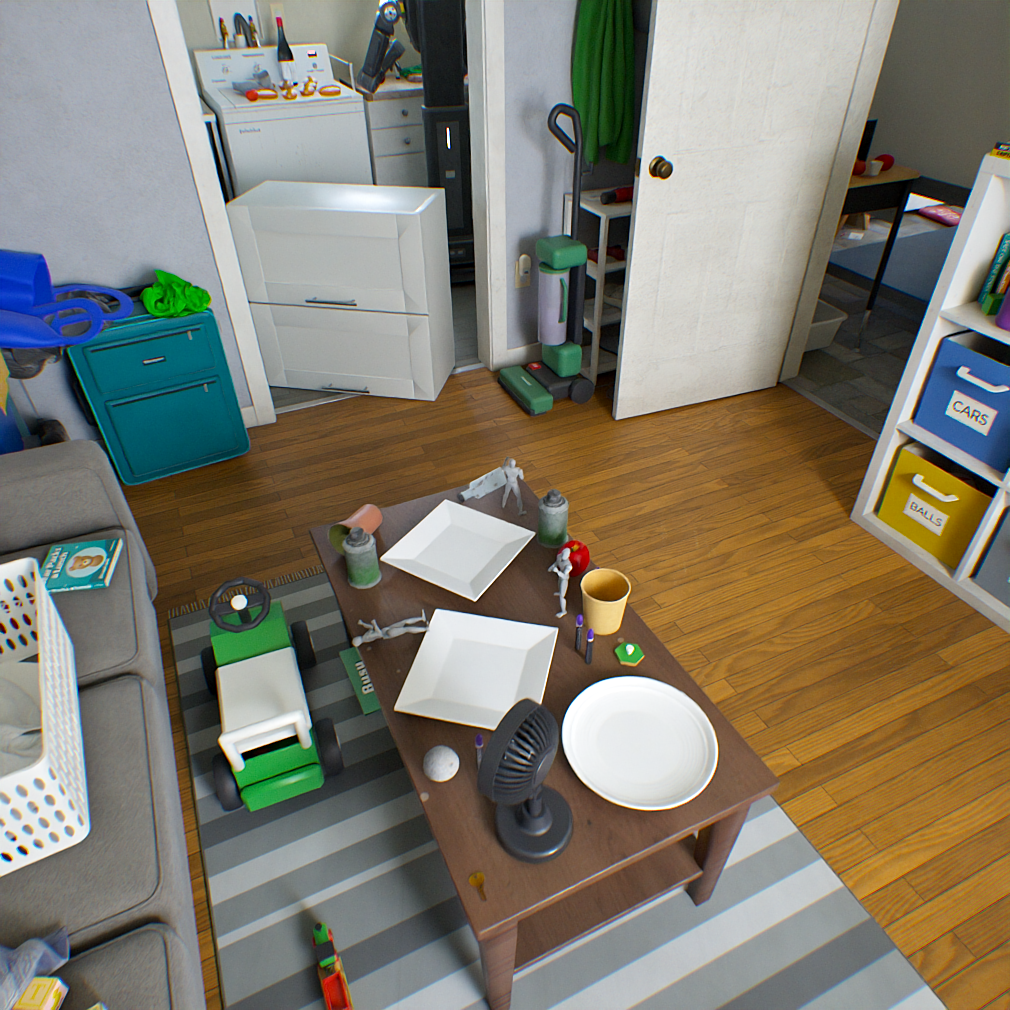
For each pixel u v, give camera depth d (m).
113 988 1.019
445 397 3.160
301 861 1.580
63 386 2.616
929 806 1.665
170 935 1.085
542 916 1.350
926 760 1.756
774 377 3.133
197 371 2.500
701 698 1.346
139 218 2.426
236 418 2.676
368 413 3.064
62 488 1.736
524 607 1.534
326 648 2.047
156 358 2.401
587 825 1.159
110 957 1.051
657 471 2.703
